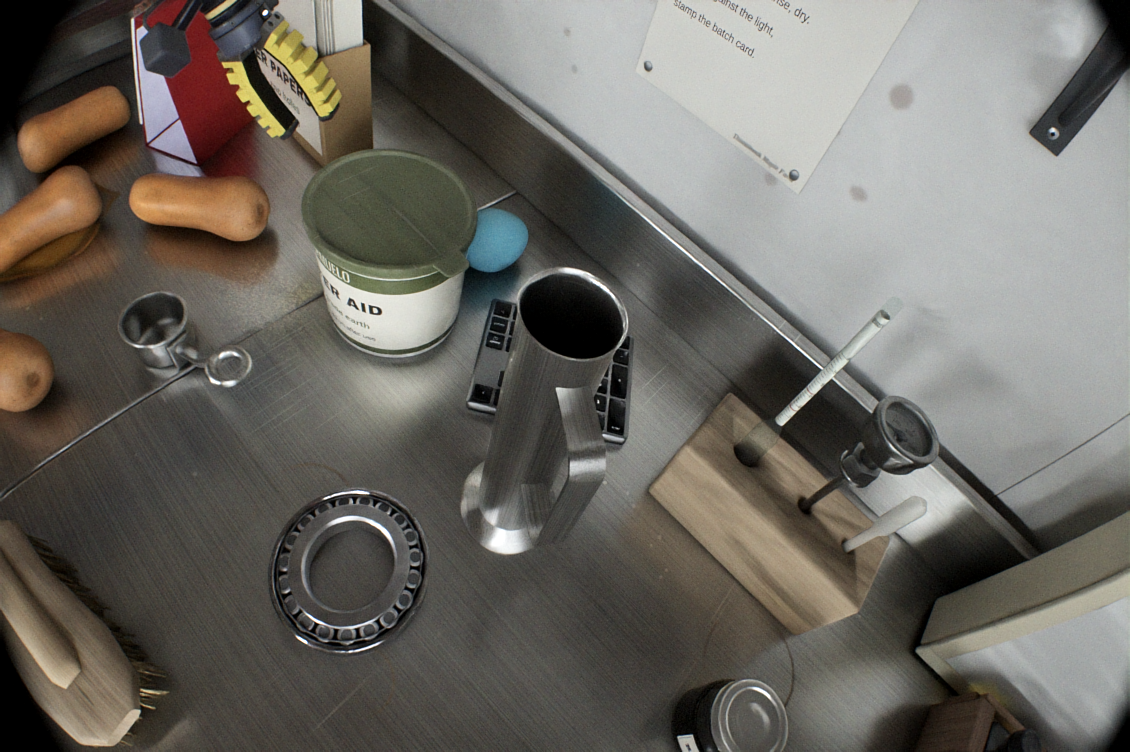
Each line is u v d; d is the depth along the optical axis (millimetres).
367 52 523
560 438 308
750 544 419
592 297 282
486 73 630
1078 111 281
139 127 555
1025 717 406
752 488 408
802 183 452
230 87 553
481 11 585
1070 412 391
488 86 589
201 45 496
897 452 308
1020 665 387
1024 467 439
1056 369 384
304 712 332
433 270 408
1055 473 421
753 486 409
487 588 405
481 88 595
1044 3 279
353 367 472
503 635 390
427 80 648
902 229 417
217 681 327
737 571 449
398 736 340
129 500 367
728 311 528
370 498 398
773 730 331
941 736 393
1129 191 296
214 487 389
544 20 539
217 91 537
